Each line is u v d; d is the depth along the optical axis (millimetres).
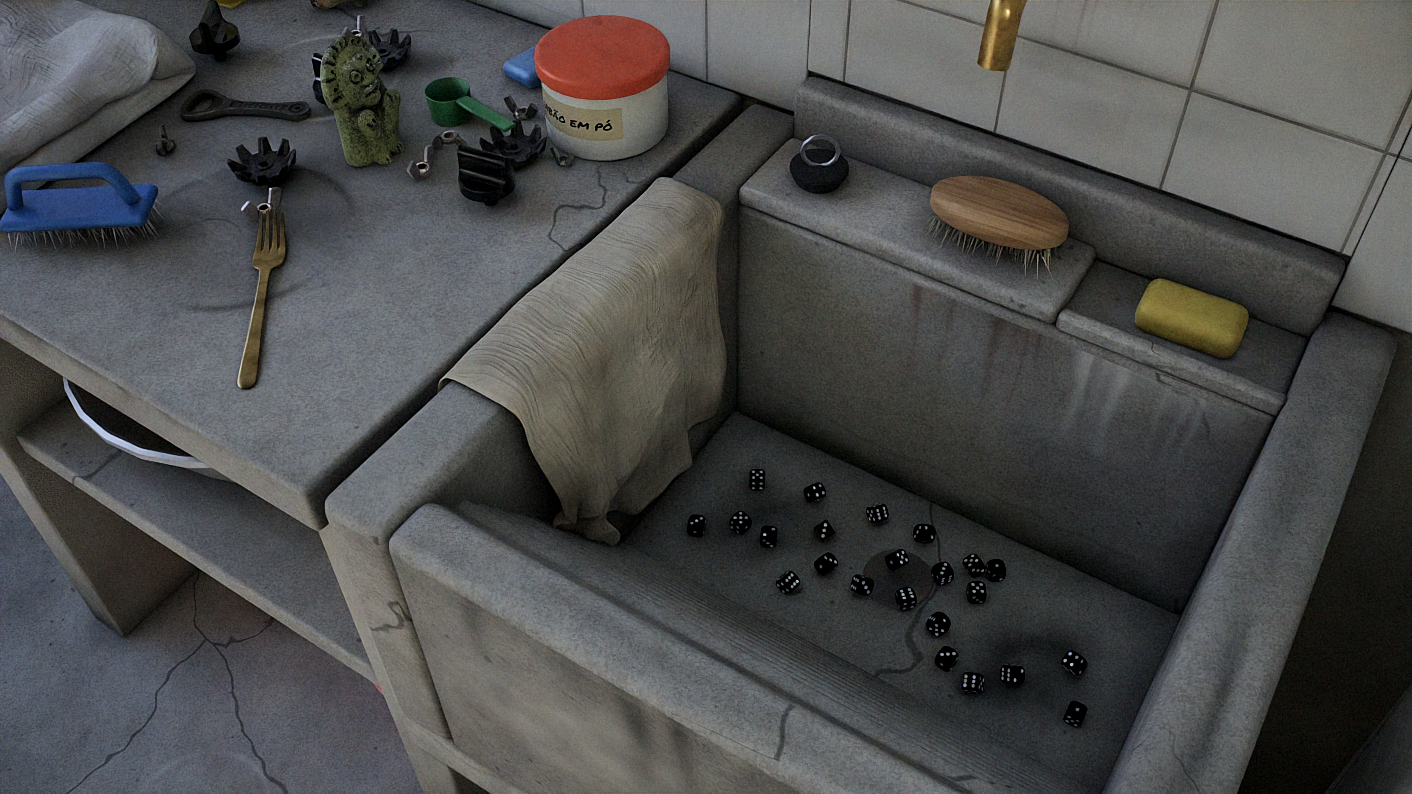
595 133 1116
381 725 1695
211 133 1179
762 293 1185
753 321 1219
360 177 1128
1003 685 1103
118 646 1781
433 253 1053
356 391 942
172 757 1661
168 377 954
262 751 1668
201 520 1393
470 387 938
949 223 1034
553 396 951
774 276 1161
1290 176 950
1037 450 1113
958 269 1037
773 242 1132
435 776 1307
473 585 823
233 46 1249
